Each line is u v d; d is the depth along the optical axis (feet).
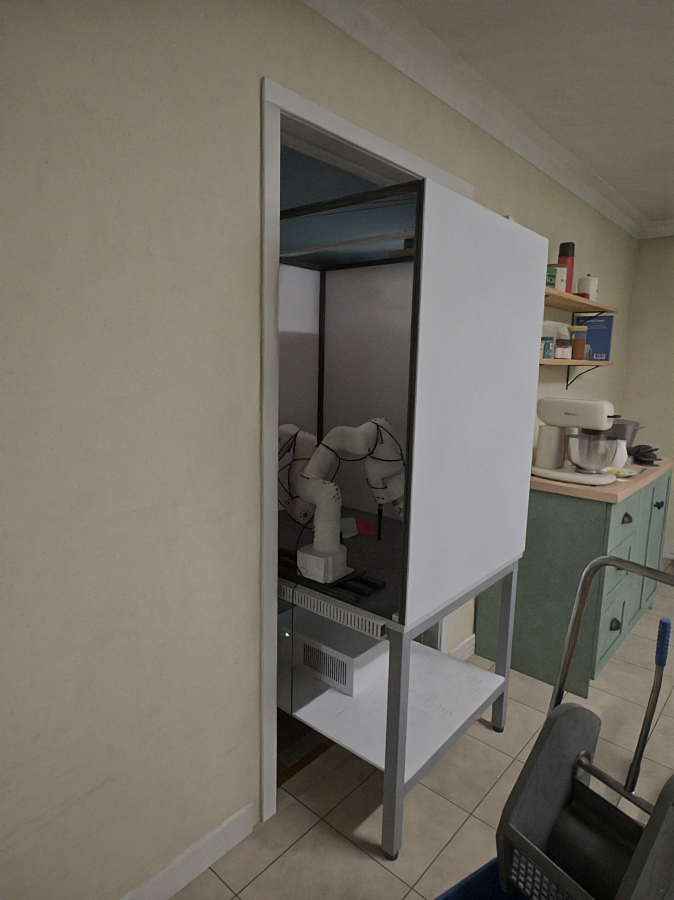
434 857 5.111
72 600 3.769
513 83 6.504
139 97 3.704
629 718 7.191
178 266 4.071
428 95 6.140
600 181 9.834
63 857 3.943
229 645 4.891
